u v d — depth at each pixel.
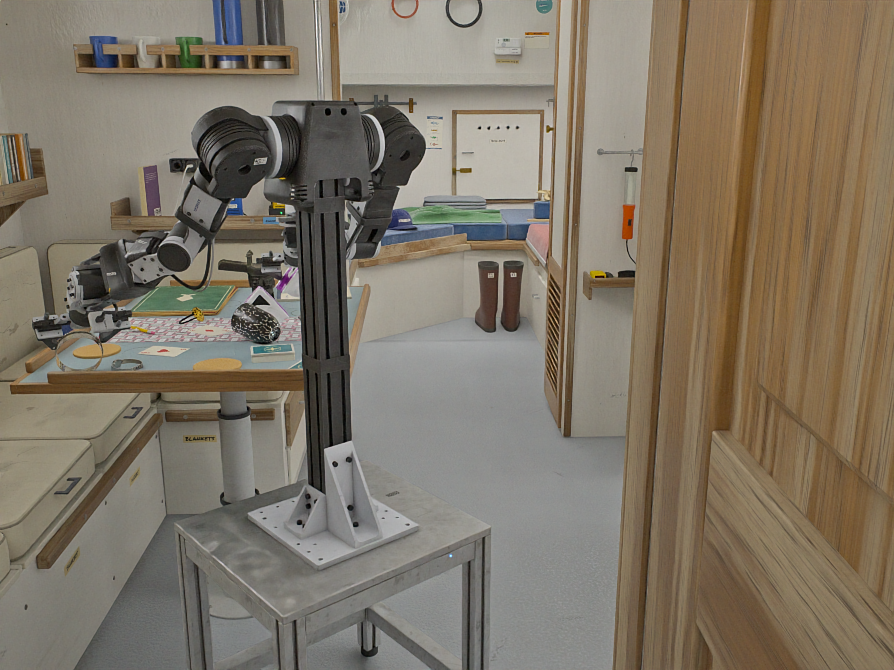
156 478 2.574
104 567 2.150
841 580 0.300
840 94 0.304
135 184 2.969
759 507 0.370
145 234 1.496
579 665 1.967
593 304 3.135
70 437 2.118
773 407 0.376
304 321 1.515
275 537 1.571
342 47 4.147
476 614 1.640
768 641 0.362
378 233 1.614
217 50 2.742
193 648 1.676
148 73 2.777
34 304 2.876
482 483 2.881
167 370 1.657
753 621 0.379
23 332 2.794
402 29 4.134
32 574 1.755
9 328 2.700
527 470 2.980
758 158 0.392
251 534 1.588
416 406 3.592
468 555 1.594
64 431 2.143
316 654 2.006
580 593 2.248
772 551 0.357
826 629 0.309
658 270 0.548
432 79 4.199
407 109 5.393
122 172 2.957
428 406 3.592
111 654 2.012
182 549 1.625
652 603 0.550
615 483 2.881
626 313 3.148
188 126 2.922
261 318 1.883
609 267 3.100
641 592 0.605
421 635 1.845
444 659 1.768
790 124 0.346
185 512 2.674
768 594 0.362
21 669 1.708
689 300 0.467
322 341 1.489
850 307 0.297
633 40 2.893
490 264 4.746
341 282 1.490
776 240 0.360
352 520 1.600
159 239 1.480
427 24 4.131
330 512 1.562
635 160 3.000
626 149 2.989
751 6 0.380
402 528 1.588
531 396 3.710
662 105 0.537
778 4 0.371
